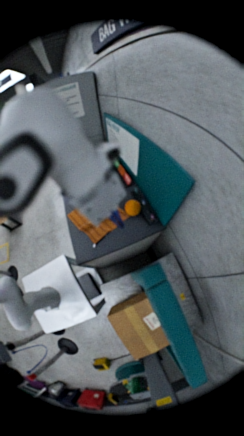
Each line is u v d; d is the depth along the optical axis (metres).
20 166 0.086
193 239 0.526
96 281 1.266
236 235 0.264
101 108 0.928
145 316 0.440
